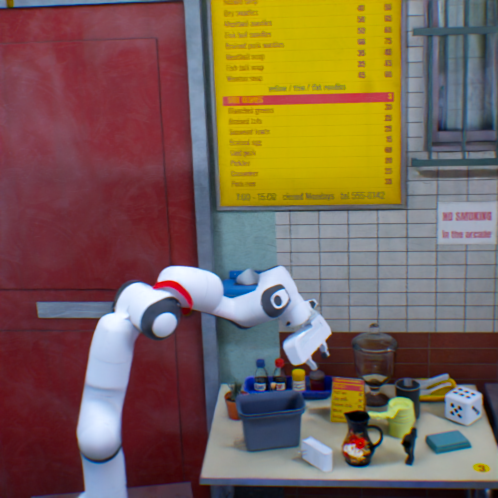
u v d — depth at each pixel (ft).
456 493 10.677
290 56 9.632
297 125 9.805
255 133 9.879
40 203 10.236
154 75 9.729
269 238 10.170
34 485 11.153
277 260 10.222
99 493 7.735
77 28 9.720
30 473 11.117
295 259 10.195
